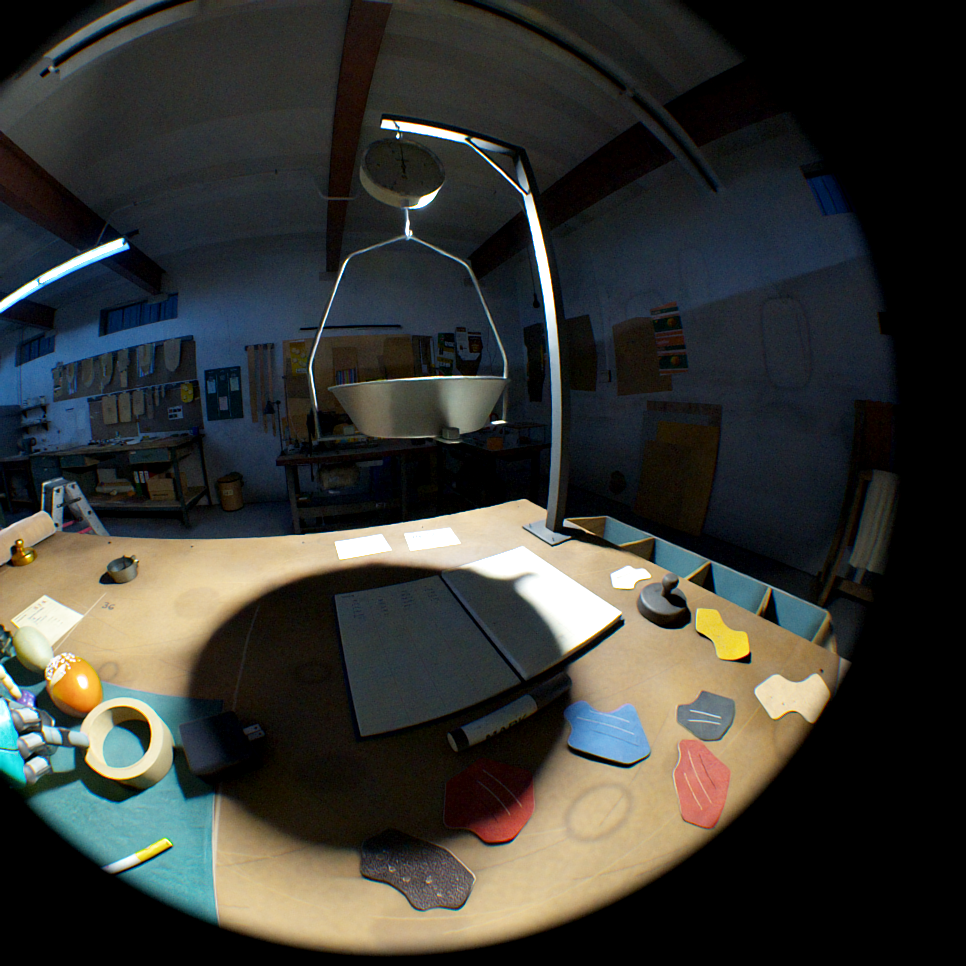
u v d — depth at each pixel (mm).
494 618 296
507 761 119
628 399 2186
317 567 468
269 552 515
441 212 2389
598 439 2619
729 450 1151
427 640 282
